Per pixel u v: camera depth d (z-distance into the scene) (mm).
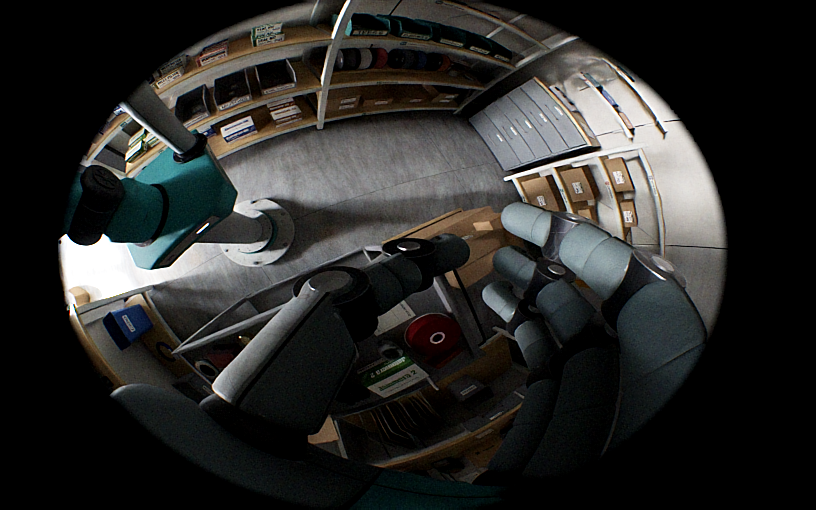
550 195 1303
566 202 1173
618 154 724
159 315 718
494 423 636
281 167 1066
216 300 986
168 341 704
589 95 506
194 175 239
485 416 732
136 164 335
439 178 1392
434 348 442
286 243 1076
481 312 1587
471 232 956
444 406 1407
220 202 275
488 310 1611
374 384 370
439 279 447
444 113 1385
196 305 931
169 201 225
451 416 1284
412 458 511
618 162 636
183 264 895
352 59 497
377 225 1281
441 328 442
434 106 1202
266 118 859
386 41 332
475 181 1492
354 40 292
